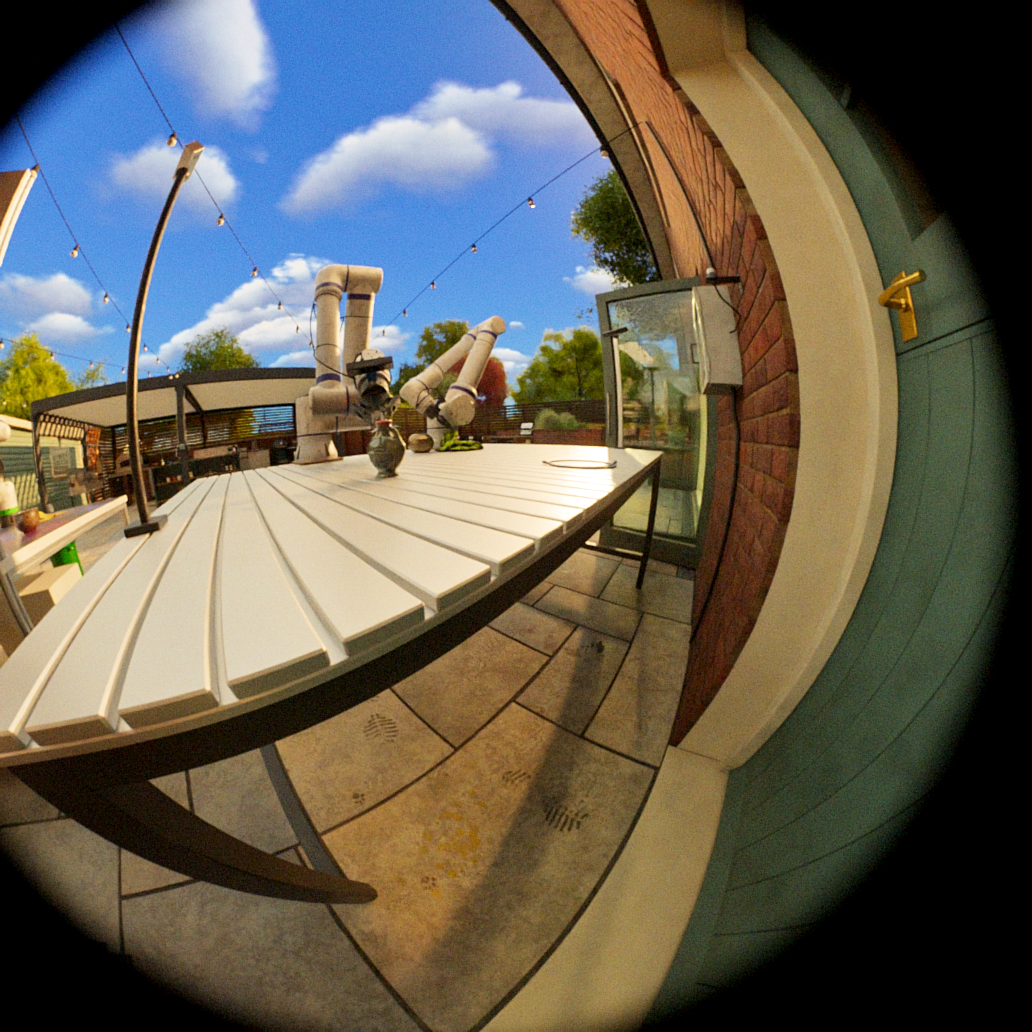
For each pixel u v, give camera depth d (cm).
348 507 36.1
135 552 17.6
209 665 7.8
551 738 61.8
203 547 20.0
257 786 38.4
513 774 51.2
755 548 40.2
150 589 12.1
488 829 35.1
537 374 2368.1
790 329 20.4
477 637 117.0
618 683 77.3
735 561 55.2
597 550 155.2
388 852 28.3
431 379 135.3
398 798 44.8
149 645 7.2
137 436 22.0
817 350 16.8
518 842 30.3
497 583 18.1
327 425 113.1
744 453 58.6
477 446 138.1
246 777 39.9
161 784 23.1
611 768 45.5
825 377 17.0
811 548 23.3
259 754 49.6
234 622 10.7
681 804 25.2
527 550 20.4
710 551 102.4
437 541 22.7
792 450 26.1
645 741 50.1
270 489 51.1
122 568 14.0
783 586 28.2
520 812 38.9
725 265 42.3
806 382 20.7
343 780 48.3
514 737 64.5
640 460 77.8
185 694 5.7
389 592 14.7
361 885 16.0
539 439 829.7
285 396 646.4
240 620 11.0
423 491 42.1
